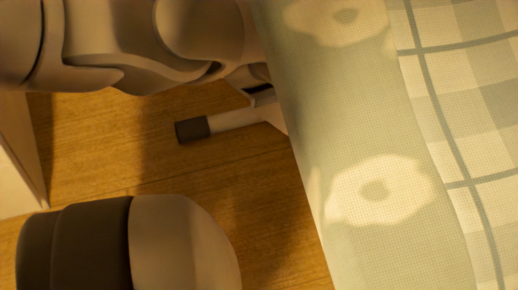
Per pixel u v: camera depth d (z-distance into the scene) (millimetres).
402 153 382
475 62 396
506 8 405
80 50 420
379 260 367
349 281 366
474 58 397
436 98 390
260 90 532
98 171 1282
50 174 1276
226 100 1326
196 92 1328
